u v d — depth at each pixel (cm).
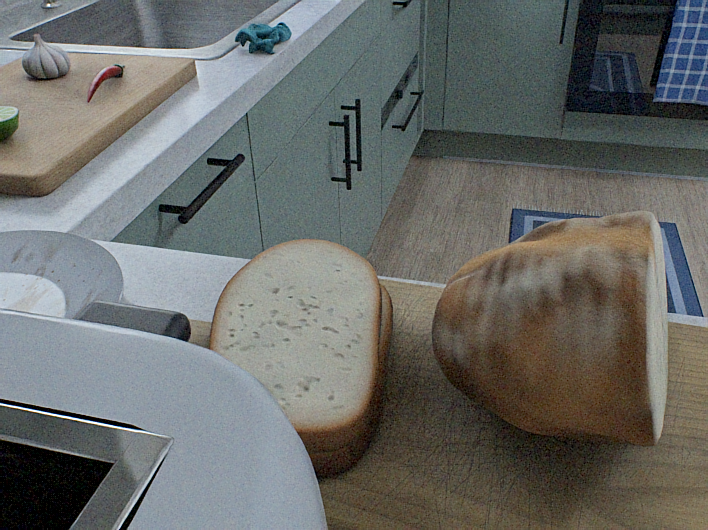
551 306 27.9
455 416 35.1
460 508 30.4
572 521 29.7
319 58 126.8
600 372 26.1
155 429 12.1
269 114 105.6
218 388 12.9
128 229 70.9
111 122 70.3
